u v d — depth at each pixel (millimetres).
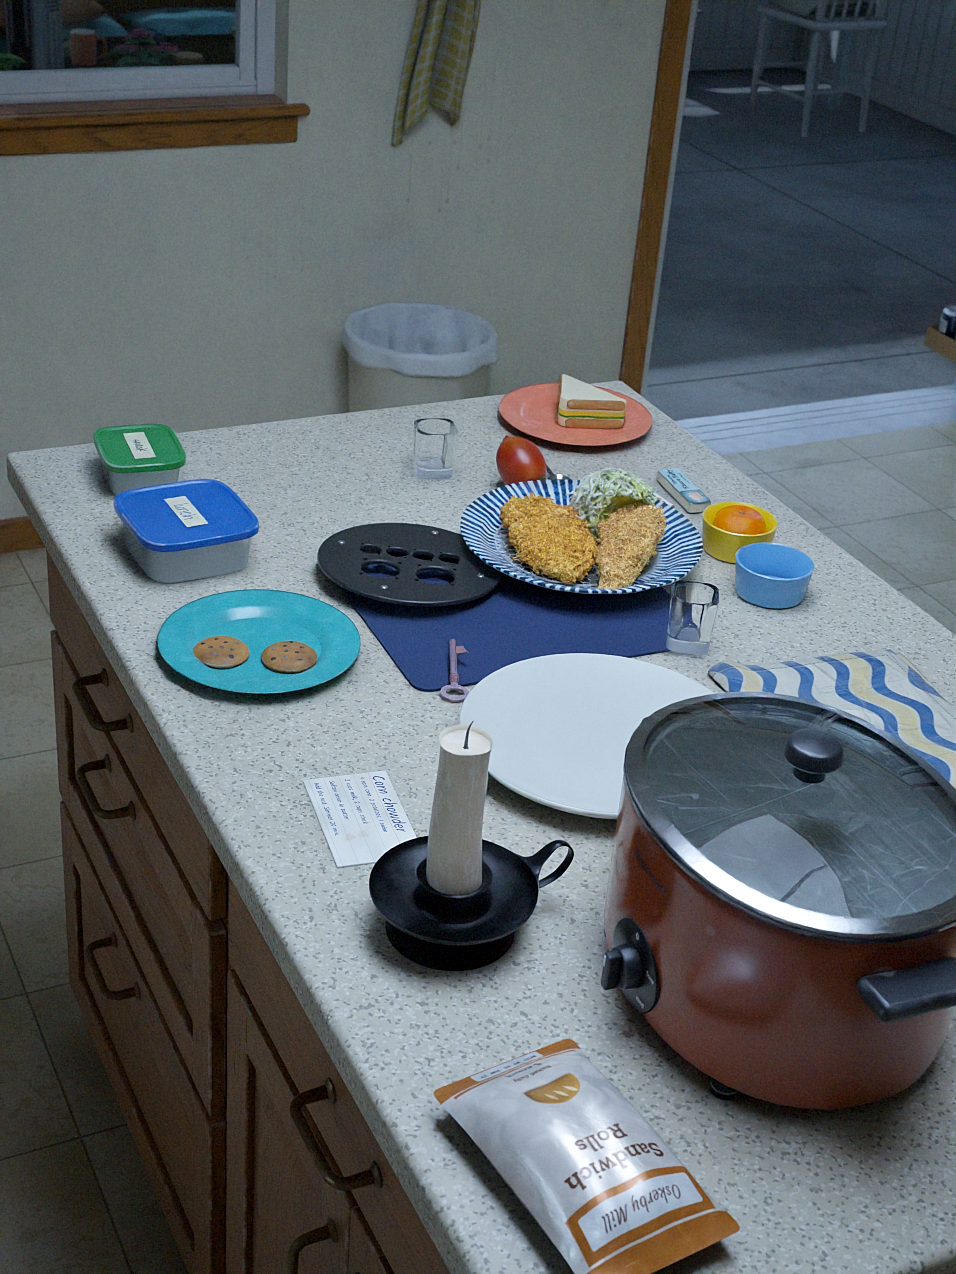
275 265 3741
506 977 1379
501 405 2310
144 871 1947
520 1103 1198
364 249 3813
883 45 7868
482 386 3768
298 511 2037
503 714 1678
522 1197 1161
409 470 2154
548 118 3853
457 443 2232
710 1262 1156
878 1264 1166
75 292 3578
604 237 4066
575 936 1427
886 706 1761
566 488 2069
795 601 1923
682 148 7029
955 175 6991
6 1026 2571
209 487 1958
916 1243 1183
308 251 3758
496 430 2276
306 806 1550
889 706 1761
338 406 3977
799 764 1266
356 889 1457
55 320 3588
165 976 1949
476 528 1967
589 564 1910
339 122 3646
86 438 3746
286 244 3728
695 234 6077
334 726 1661
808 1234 1183
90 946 2125
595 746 1647
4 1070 2497
